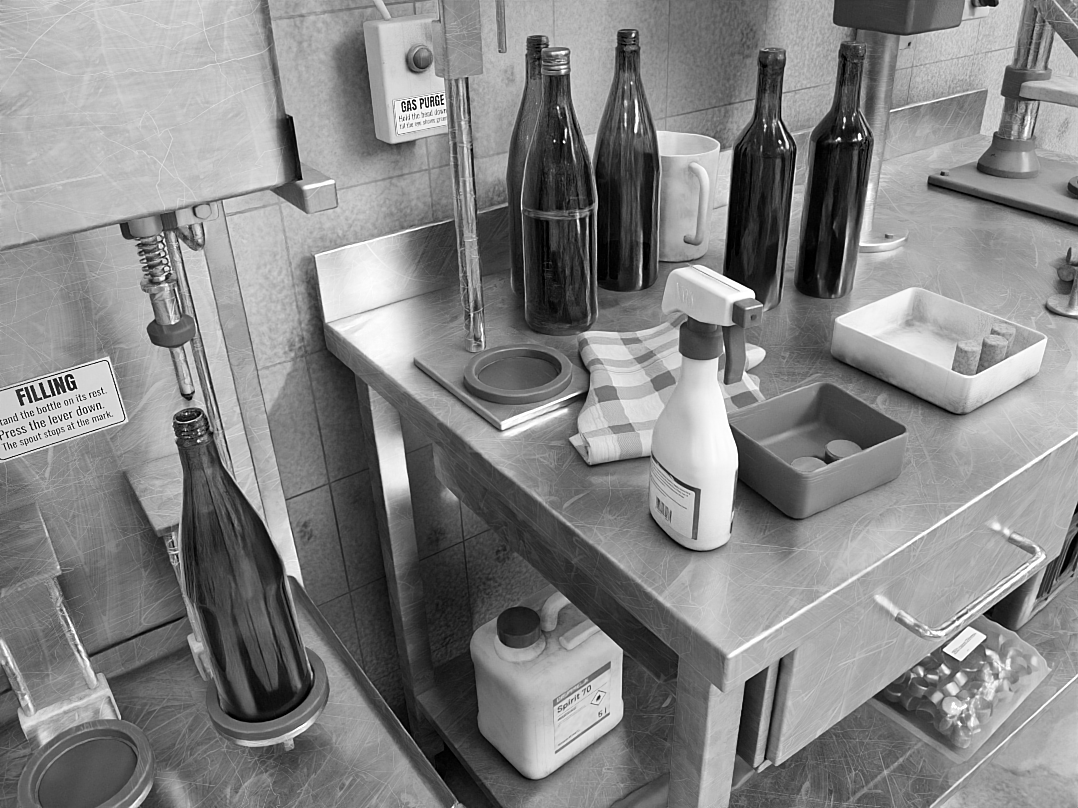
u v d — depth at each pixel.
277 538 1.091
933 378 0.901
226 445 0.923
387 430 1.176
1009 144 1.479
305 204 0.620
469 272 0.971
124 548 0.972
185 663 1.034
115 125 0.529
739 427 0.834
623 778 1.278
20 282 0.805
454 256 1.196
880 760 1.284
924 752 1.292
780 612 0.673
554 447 0.873
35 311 0.822
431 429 0.951
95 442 0.906
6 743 0.940
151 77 0.529
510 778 1.284
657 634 0.706
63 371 0.858
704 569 0.717
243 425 0.995
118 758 0.806
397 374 1.008
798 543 0.739
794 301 1.136
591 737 1.308
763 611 0.674
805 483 0.742
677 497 0.719
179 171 0.561
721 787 0.789
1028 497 0.872
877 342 0.944
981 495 0.785
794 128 1.518
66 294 0.832
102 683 0.889
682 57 1.319
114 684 1.009
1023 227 1.337
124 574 0.984
